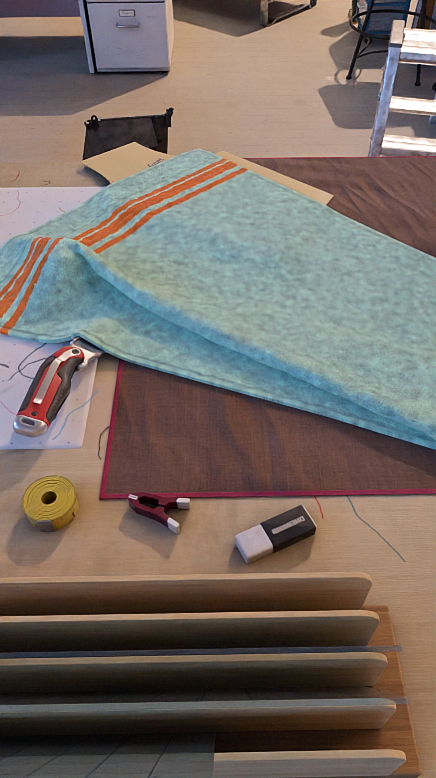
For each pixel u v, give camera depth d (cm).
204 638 37.7
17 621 35.1
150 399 55.4
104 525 46.8
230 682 36.7
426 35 164.5
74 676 35.2
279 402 54.9
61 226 74.4
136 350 59.2
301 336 59.3
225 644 38.6
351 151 277.3
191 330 60.1
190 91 324.1
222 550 45.3
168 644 38.5
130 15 315.3
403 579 43.8
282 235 71.7
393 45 155.5
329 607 40.6
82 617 35.3
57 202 79.0
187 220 73.5
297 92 322.9
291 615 35.3
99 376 57.6
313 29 391.3
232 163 84.4
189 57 358.0
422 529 46.5
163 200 76.9
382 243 71.5
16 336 61.2
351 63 330.0
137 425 53.4
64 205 78.5
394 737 35.8
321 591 38.5
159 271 67.9
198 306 61.8
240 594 38.6
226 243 70.5
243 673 35.3
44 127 294.9
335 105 311.5
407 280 66.7
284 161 86.1
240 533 45.1
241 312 61.9
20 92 323.7
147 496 47.3
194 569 44.3
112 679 35.8
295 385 56.0
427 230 74.1
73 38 380.8
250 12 415.4
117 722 33.8
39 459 51.1
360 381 54.9
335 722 34.8
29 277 64.8
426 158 86.6
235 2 430.8
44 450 51.7
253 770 32.5
